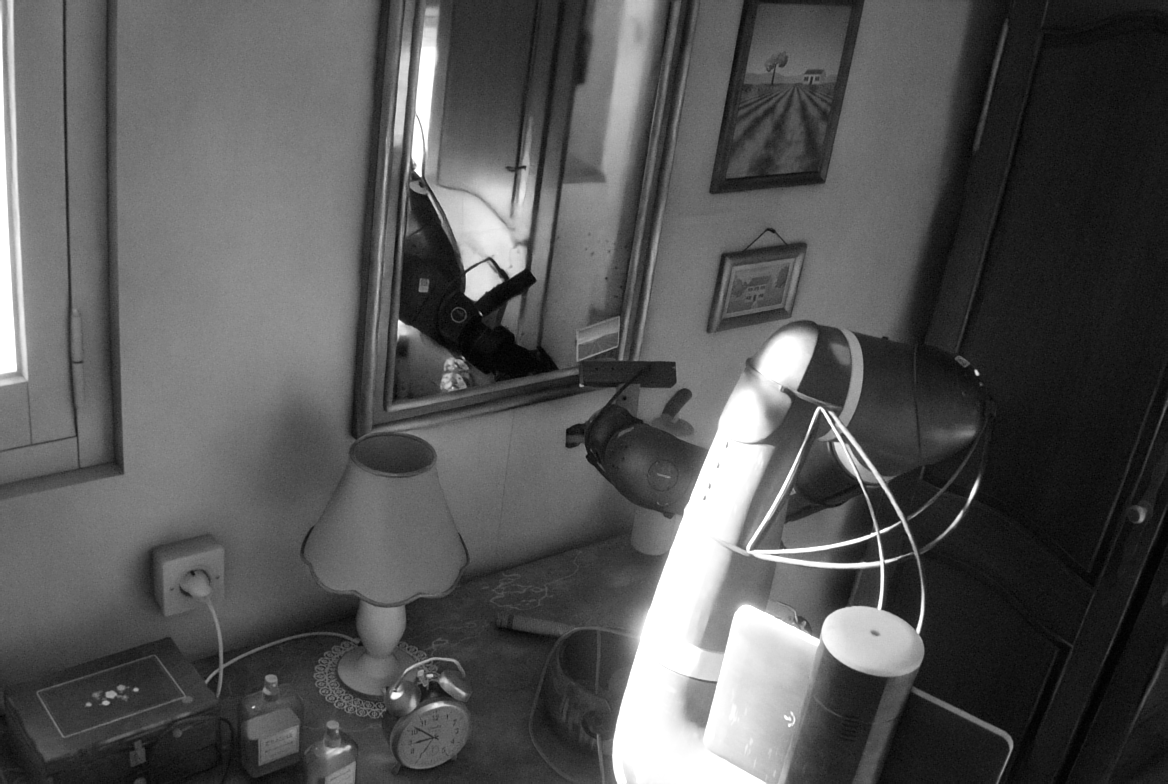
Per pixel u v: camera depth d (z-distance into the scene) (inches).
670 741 46.92
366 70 55.76
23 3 46.42
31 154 49.32
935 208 86.15
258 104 53.38
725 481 45.00
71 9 47.85
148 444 57.55
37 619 57.92
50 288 52.36
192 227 54.11
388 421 64.56
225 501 61.60
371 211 58.48
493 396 68.15
